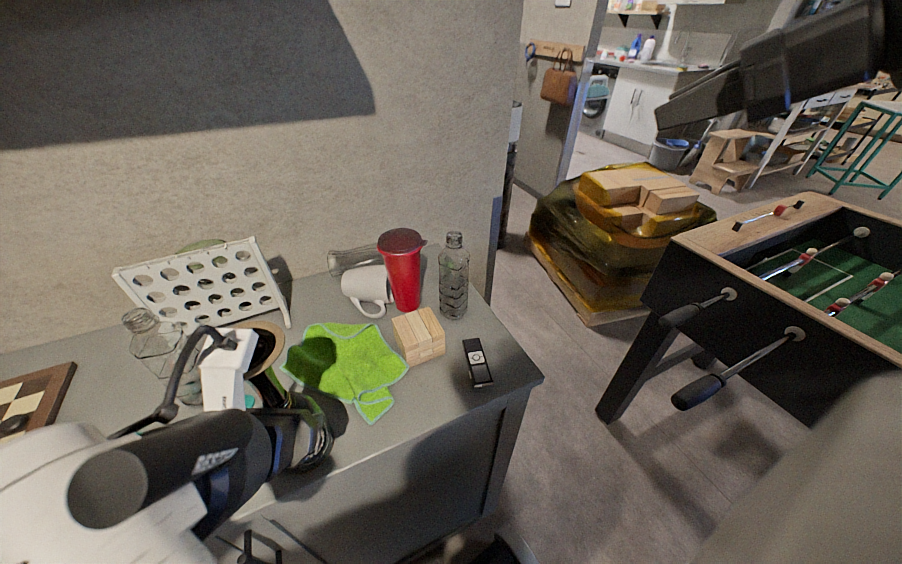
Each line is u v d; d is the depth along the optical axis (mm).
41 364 589
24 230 523
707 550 113
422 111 683
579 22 2199
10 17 403
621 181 1959
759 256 1130
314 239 746
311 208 702
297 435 346
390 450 487
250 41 508
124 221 573
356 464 467
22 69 430
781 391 785
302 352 585
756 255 1137
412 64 624
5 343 603
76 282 595
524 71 2802
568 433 1405
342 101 609
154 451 161
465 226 920
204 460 189
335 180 689
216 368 275
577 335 1827
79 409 524
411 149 721
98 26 436
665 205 1847
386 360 595
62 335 637
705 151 3238
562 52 2310
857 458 58
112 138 505
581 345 1773
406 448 534
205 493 220
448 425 524
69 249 563
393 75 621
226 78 521
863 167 3390
